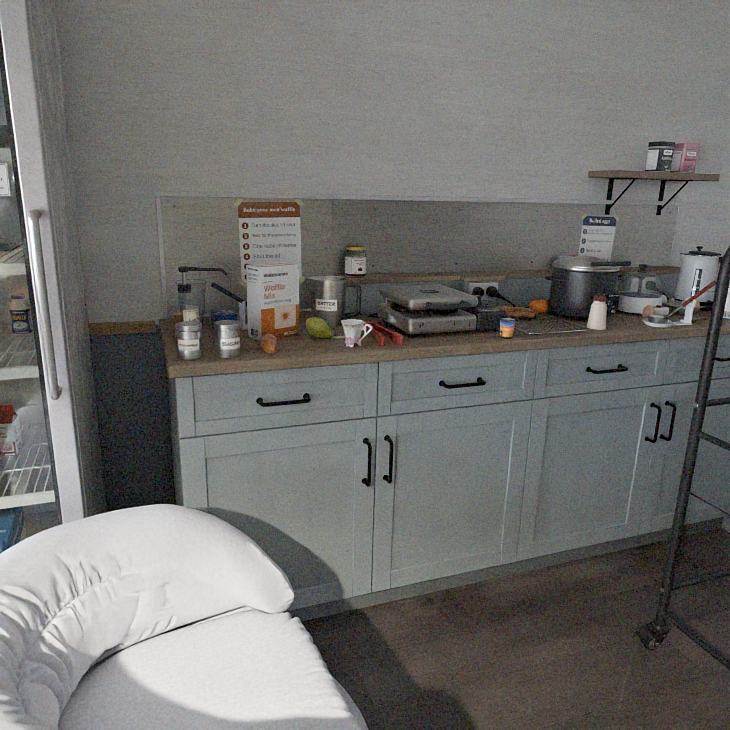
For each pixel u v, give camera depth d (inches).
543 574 87.77
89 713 42.62
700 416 65.58
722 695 67.38
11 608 39.20
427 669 69.92
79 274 69.14
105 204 74.45
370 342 70.69
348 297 84.20
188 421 62.38
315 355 64.79
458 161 88.91
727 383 88.73
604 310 79.81
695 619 79.33
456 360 71.62
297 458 68.16
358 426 69.41
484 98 87.72
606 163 97.78
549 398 78.00
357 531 73.18
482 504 79.20
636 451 86.39
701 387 64.88
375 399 69.24
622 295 90.81
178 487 73.50
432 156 87.33
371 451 69.03
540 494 82.24
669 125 100.04
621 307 91.11
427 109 85.24
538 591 84.02
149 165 74.98
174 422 70.46
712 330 63.14
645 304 89.12
